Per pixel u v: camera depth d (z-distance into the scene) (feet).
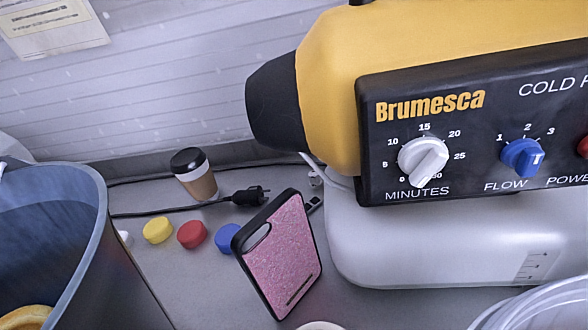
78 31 1.583
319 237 1.335
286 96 0.720
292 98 0.716
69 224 0.930
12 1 1.505
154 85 1.777
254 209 1.587
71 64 1.725
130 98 1.851
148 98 1.841
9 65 1.760
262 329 1.052
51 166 0.827
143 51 1.639
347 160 0.703
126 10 1.500
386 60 0.581
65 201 0.870
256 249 0.803
